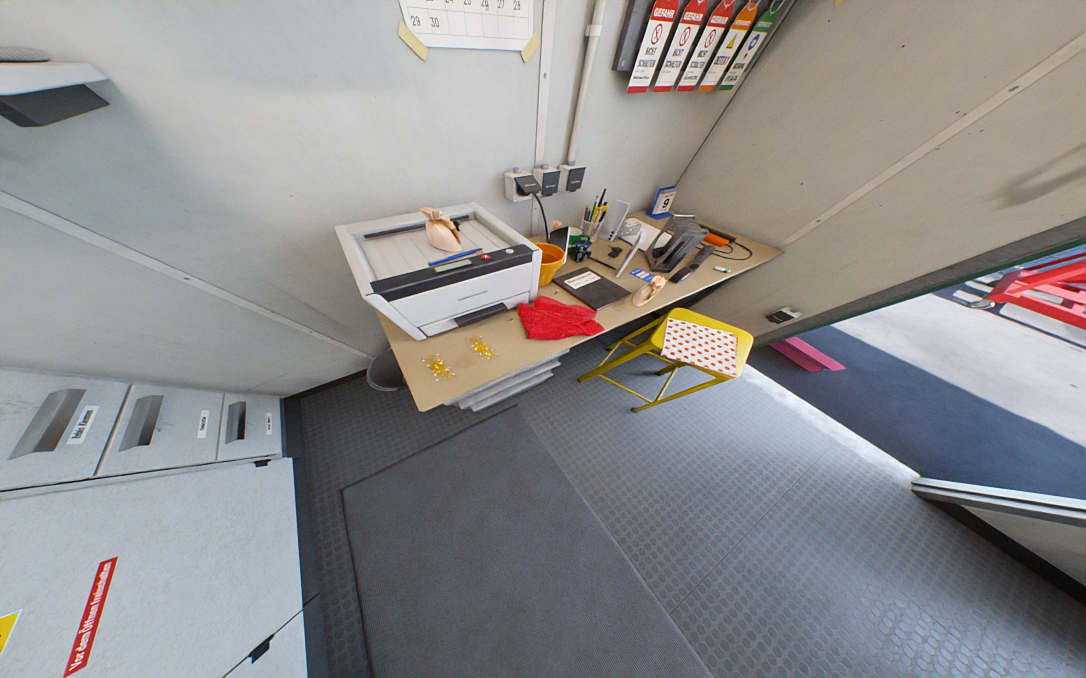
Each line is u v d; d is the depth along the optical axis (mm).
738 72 628
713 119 770
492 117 488
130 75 284
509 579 747
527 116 516
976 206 527
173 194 382
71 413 487
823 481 943
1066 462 1004
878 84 538
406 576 747
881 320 1556
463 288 432
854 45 535
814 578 763
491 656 650
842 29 536
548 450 997
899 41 495
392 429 1047
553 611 705
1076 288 1566
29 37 244
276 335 730
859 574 770
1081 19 379
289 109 360
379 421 1069
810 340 1431
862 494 916
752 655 661
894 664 655
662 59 524
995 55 437
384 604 708
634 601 721
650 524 845
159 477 573
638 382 1222
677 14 464
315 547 790
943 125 507
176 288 499
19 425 445
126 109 302
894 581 761
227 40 292
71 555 413
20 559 376
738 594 737
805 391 1204
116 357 567
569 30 426
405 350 520
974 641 684
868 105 561
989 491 801
